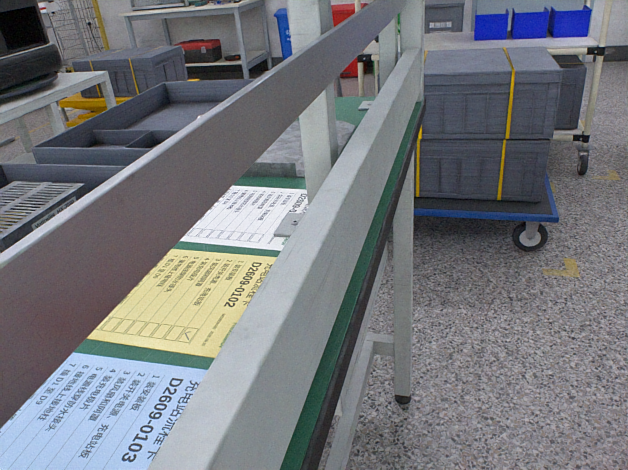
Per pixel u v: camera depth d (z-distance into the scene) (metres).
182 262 0.529
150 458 0.323
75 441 0.339
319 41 0.397
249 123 0.279
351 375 0.801
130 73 3.204
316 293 0.335
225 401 0.229
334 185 0.422
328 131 0.491
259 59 4.797
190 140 0.220
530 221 1.834
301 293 0.303
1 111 2.122
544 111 1.699
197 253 0.543
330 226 0.363
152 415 0.354
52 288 0.150
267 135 0.305
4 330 0.134
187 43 4.689
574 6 4.192
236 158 0.266
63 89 2.425
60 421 0.356
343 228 0.400
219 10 4.336
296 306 0.295
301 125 0.496
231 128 0.258
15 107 2.169
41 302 0.146
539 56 1.799
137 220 0.188
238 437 0.225
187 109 1.052
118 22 5.420
